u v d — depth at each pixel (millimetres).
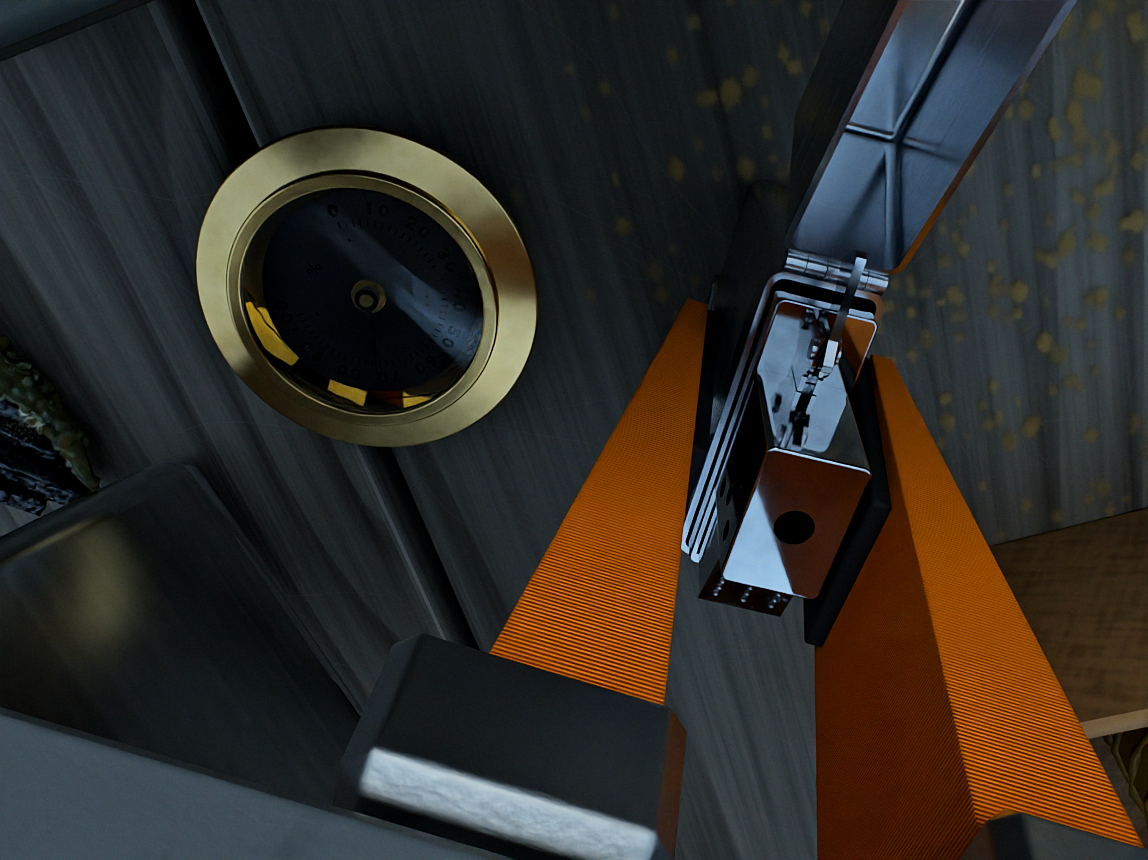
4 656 116
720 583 119
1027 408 159
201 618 145
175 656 137
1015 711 78
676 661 187
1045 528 169
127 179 150
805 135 113
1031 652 85
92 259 156
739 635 184
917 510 100
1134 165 141
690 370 113
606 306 155
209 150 147
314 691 160
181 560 148
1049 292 150
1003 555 168
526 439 167
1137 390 157
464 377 147
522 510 173
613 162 145
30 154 149
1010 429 161
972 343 155
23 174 150
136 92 144
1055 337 153
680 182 145
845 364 116
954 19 111
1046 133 139
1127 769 154
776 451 103
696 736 196
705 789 202
